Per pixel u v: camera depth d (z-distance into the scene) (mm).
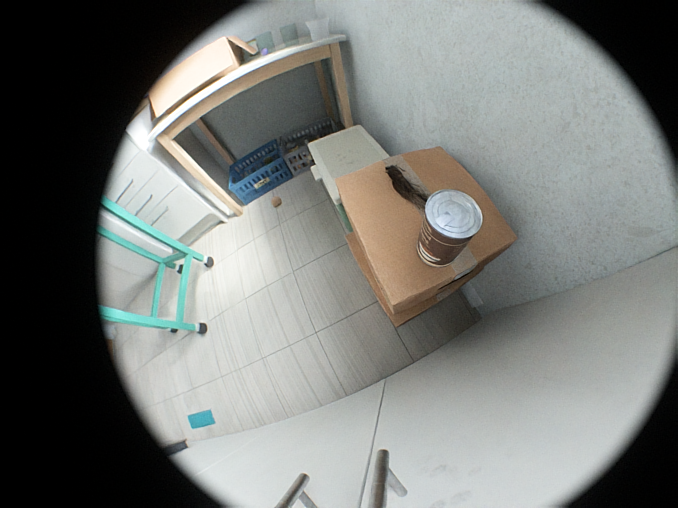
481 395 198
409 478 109
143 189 434
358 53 528
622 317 117
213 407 592
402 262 318
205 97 387
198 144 777
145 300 776
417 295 309
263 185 1087
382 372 719
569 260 292
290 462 191
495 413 148
